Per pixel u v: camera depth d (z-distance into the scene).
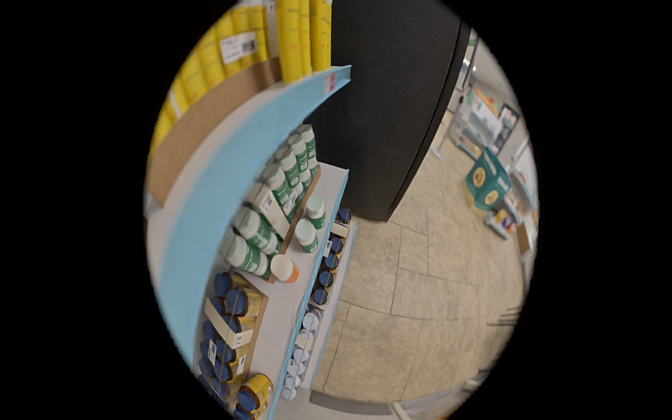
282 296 0.296
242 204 0.230
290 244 0.367
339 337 0.633
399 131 0.432
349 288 0.784
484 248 0.884
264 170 0.246
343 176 0.497
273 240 0.292
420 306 0.708
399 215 1.051
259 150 0.091
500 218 0.781
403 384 0.430
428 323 0.638
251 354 0.191
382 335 0.635
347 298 0.753
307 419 0.198
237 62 0.071
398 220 1.028
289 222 0.373
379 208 0.836
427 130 0.378
